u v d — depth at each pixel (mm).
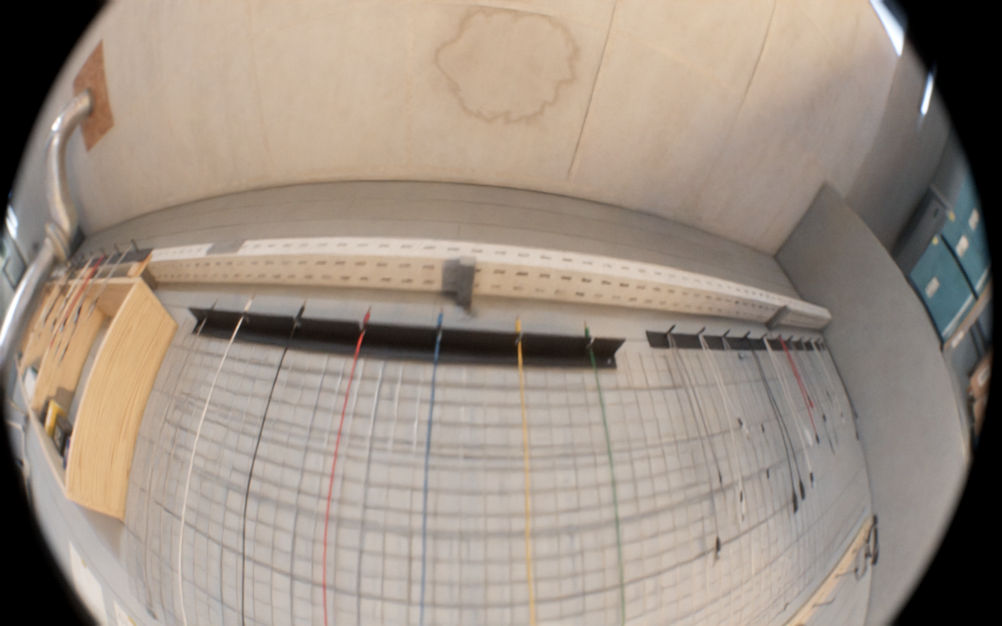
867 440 445
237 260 533
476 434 488
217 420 395
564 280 635
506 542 379
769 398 551
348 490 392
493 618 294
